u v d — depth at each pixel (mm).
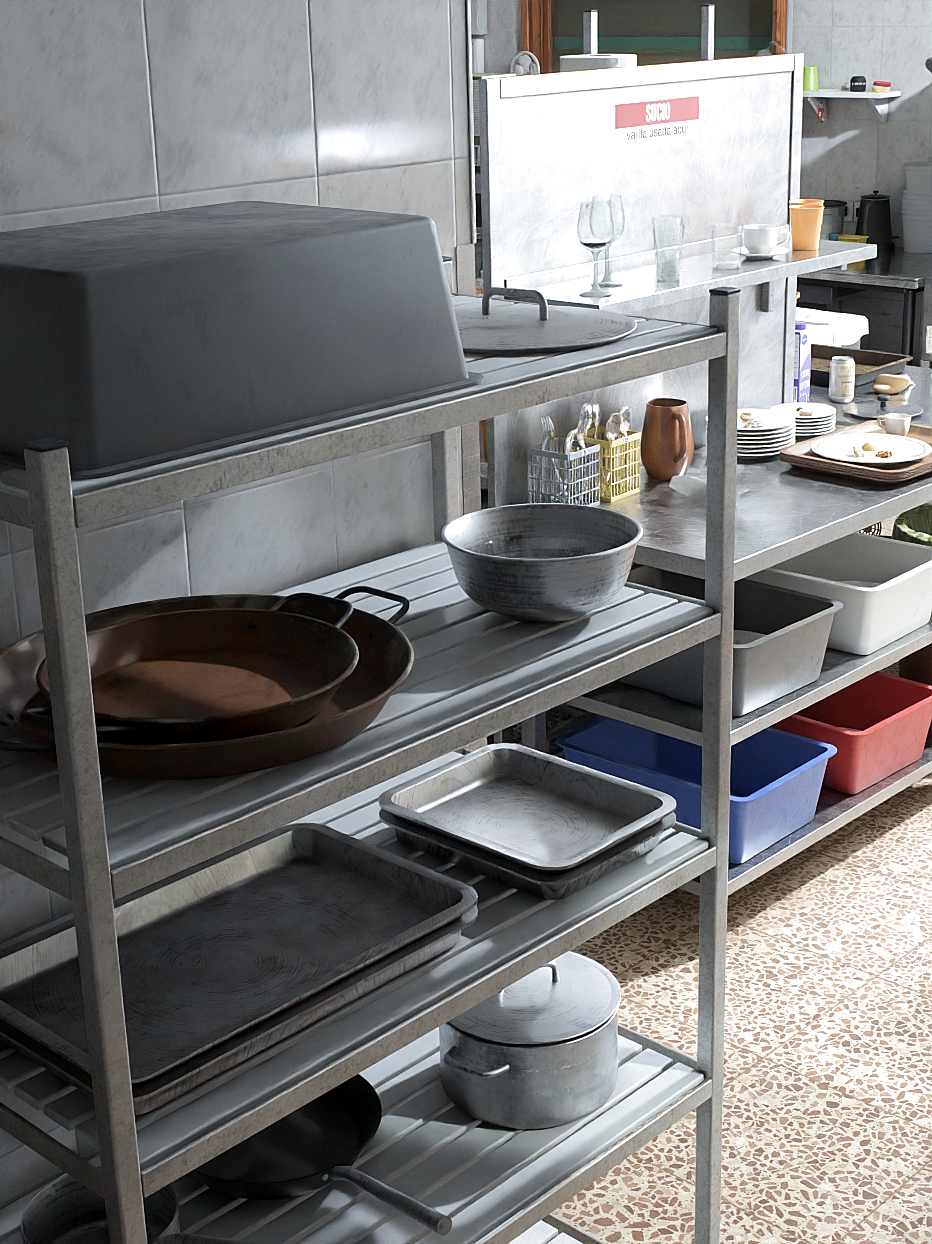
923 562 4322
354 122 2355
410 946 2073
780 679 3874
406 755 1911
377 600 2353
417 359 1860
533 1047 2345
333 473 2456
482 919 2211
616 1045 2450
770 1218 3042
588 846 2255
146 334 1621
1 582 2110
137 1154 1750
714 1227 2592
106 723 1871
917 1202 3071
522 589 2175
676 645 2227
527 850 2331
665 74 4046
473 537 2342
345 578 2444
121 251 1681
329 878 2272
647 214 4111
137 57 2097
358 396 1806
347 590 2212
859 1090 3383
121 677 2073
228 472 1657
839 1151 3210
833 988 3724
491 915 2220
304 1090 1903
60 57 2025
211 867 2230
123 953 2107
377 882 2248
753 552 3614
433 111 2452
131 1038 1936
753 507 3918
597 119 3922
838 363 4806
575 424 4080
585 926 2210
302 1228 2219
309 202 2328
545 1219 2862
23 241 1768
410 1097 2484
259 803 1788
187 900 2207
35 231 1839
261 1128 1868
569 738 4171
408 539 2588
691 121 4156
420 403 1836
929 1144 3222
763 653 3787
